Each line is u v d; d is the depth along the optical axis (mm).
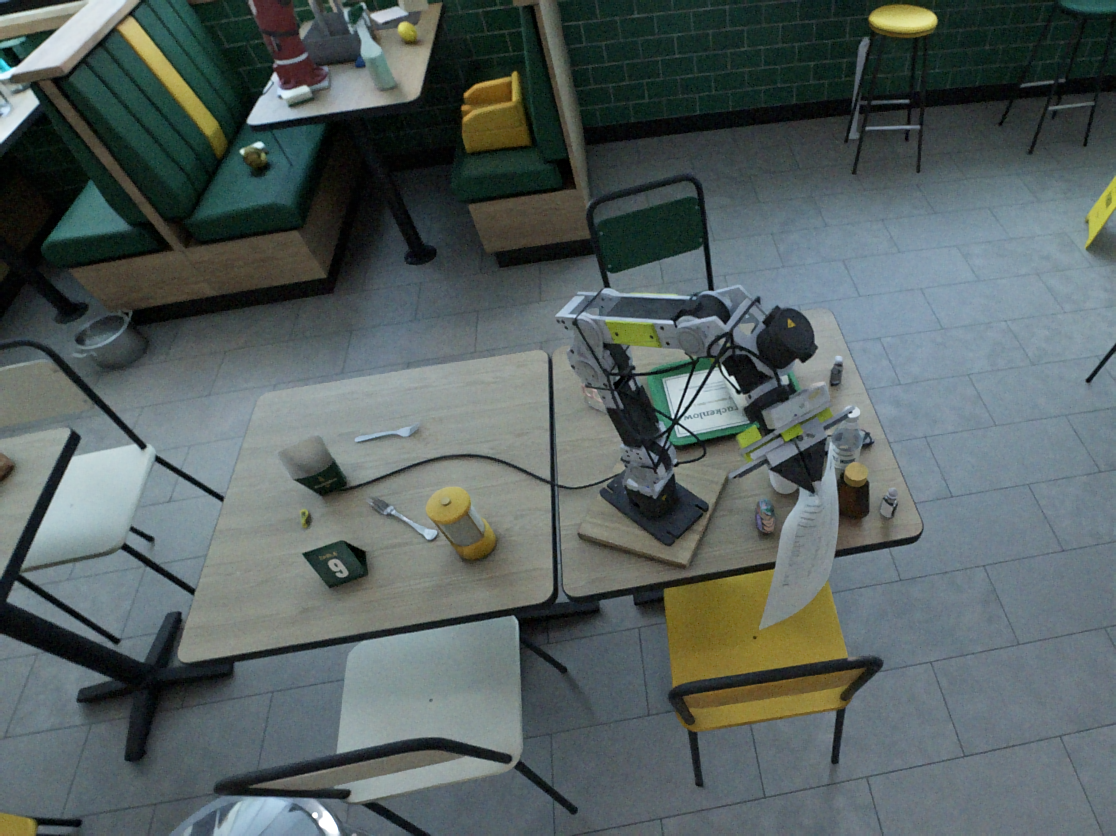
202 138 2614
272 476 1358
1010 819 1650
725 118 3619
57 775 1756
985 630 1938
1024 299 2774
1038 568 2049
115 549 1642
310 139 2833
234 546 1262
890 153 3475
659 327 808
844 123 3674
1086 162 3397
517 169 2604
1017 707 1808
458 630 1477
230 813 1214
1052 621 1948
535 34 2216
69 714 1854
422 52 2587
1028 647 1905
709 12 3161
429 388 1489
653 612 1998
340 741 1335
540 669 1905
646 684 1872
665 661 1909
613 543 1224
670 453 1129
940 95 3718
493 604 1178
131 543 2190
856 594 2015
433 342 2714
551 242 2905
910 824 1651
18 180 3079
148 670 1831
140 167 2300
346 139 3240
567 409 1440
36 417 1659
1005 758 1733
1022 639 1919
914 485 2239
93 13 2247
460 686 1403
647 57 3283
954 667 1877
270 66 2981
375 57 2297
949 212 3150
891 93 3662
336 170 3076
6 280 2986
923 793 1691
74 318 2898
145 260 2590
